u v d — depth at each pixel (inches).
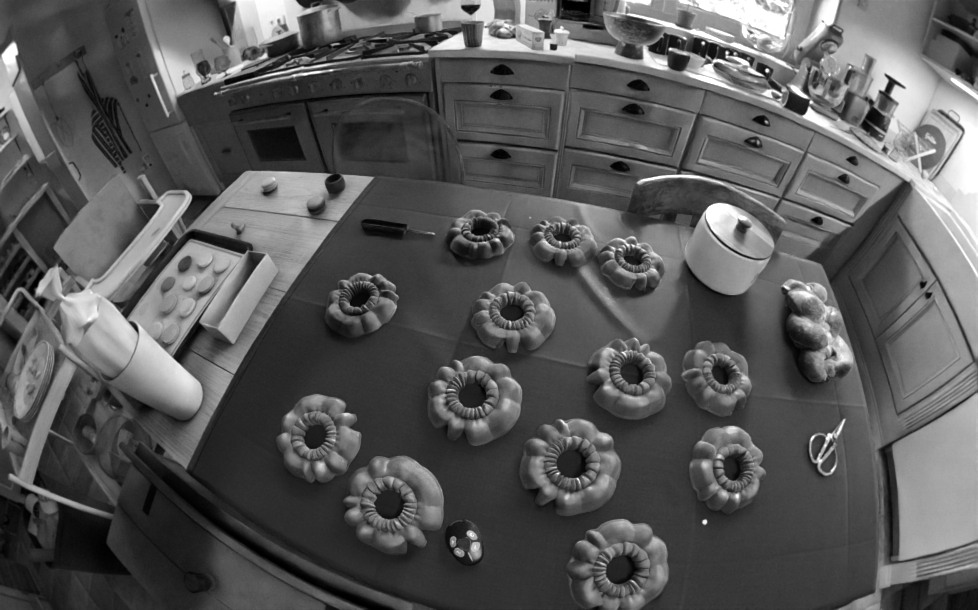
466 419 15.80
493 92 47.43
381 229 24.86
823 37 34.05
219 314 19.17
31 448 8.66
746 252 18.38
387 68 43.80
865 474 11.96
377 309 19.72
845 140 35.56
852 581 7.79
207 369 17.30
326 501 13.34
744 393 15.92
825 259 55.09
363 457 14.97
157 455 23.74
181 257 23.62
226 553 17.72
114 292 19.67
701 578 10.71
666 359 18.48
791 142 41.16
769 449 14.47
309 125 55.23
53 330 16.60
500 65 44.07
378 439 15.61
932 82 27.12
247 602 15.31
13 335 26.17
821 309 17.24
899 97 36.51
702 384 16.46
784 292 20.05
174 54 47.71
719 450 14.24
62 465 26.55
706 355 17.81
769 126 40.79
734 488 12.75
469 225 24.24
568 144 53.98
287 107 52.41
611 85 44.56
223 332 17.60
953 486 13.90
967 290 19.70
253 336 19.09
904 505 22.77
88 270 23.80
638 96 44.75
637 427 16.04
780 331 19.42
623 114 47.46
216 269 22.10
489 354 18.81
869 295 46.43
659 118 46.20
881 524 25.76
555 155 54.20
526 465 14.53
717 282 20.58
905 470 25.94
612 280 22.10
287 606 16.01
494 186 61.83
